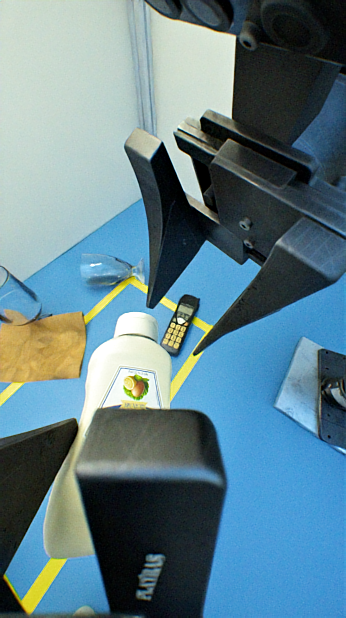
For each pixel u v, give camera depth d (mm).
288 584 310
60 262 652
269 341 520
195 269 646
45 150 489
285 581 312
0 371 456
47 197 546
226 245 147
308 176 65
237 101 68
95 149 587
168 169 94
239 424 421
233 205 89
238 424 421
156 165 87
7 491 77
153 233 127
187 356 496
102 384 139
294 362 475
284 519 348
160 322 544
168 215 115
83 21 428
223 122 74
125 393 141
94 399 132
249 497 362
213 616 293
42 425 415
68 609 295
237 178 70
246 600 302
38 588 304
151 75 572
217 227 128
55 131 486
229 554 326
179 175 757
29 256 587
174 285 610
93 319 545
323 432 393
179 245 144
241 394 452
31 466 89
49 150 495
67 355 488
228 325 117
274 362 491
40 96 432
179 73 539
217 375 473
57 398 442
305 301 587
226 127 73
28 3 358
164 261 143
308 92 53
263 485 371
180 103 588
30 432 92
